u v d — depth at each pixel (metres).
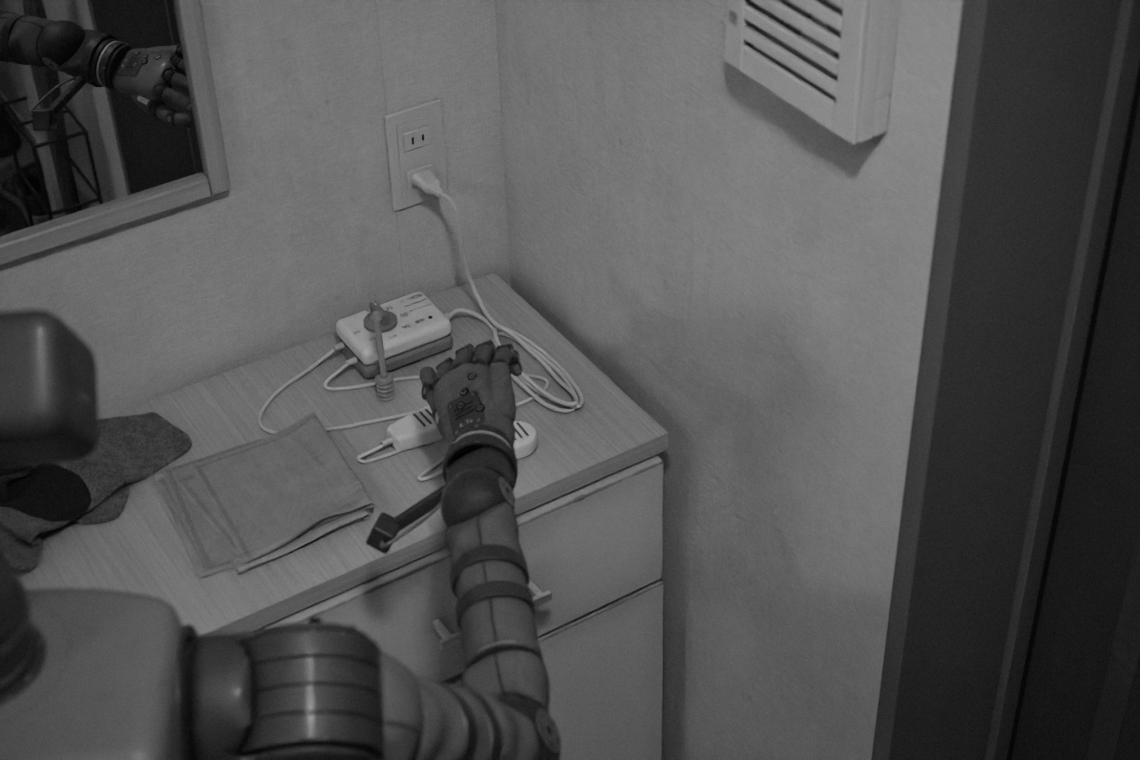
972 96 1.291
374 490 1.792
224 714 1.053
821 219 1.525
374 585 1.724
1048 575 1.683
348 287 2.002
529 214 2.020
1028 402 1.539
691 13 1.586
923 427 1.489
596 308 1.958
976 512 1.586
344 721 1.059
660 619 1.998
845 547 1.681
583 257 1.941
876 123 1.390
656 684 2.060
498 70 1.958
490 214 2.060
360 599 1.717
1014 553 1.660
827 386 1.610
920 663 1.672
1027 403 1.539
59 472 1.779
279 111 1.833
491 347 1.686
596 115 1.803
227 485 1.791
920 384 1.471
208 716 1.052
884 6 1.329
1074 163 1.396
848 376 1.574
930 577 1.601
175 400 1.916
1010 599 1.702
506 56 1.930
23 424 0.921
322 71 1.836
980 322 1.438
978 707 1.781
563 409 1.878
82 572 1.710
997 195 1.364
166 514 1.772
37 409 0.920
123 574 1.706
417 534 1.739
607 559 1.891
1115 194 1.427
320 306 1.995
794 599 1.803
